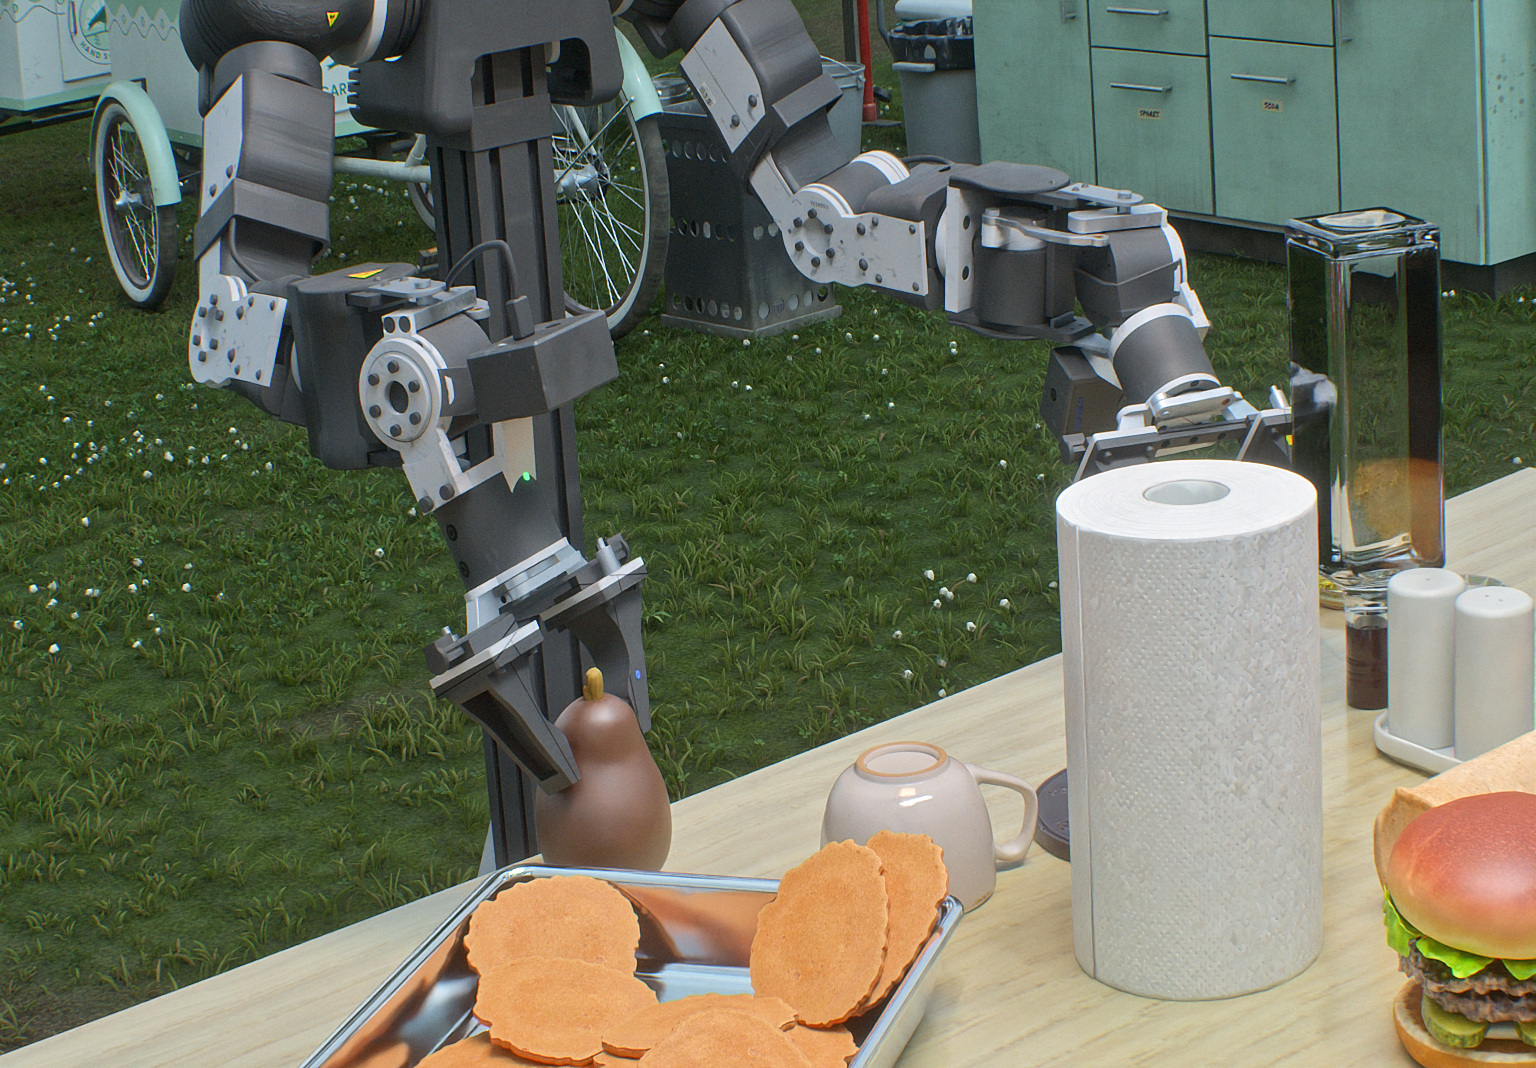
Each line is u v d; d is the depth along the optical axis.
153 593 4.929
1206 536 1.260
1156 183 6.877
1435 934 1.193
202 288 1.660
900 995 1.241
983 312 1.808
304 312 1.512
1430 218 6.202
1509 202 6.132
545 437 1.877
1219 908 1.302
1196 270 6.609
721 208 6.357
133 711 4.371
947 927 1.304
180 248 8.111
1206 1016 1.298
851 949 1.317
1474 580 1.833
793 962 1.332
